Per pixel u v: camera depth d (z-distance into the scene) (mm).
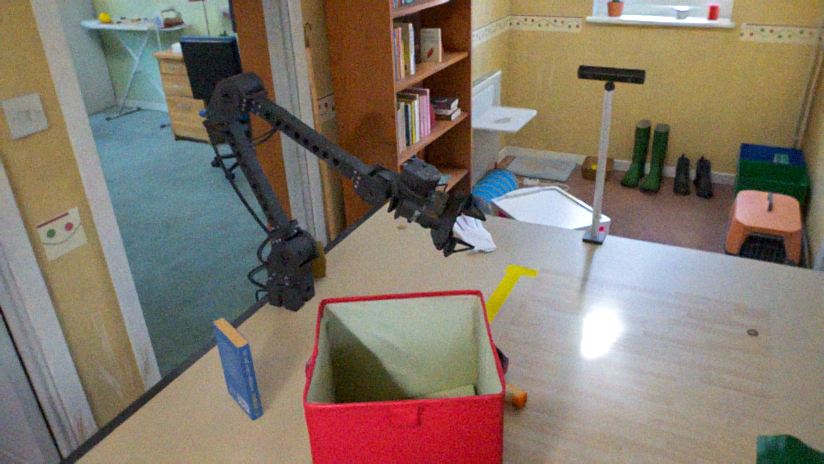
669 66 3832
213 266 3260
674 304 1501
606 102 1624
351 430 853
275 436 1167
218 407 1242
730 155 3888
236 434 1174
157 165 4669
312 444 867
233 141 1416
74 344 1592
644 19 3762
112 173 4555
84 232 1564
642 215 3608
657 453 1093
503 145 4509
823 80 3490
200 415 1223
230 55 3893
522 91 4330
